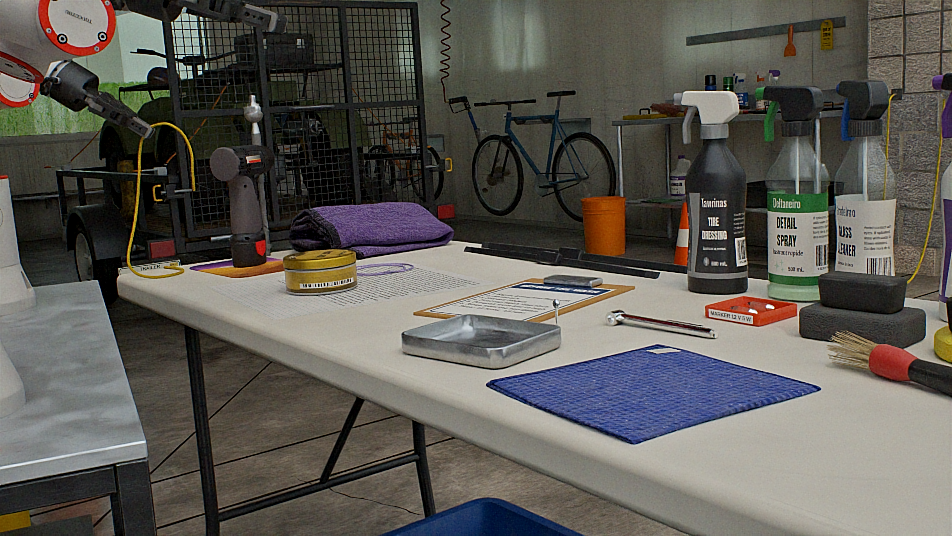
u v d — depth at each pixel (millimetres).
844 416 709
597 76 7283
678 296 1183
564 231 7622
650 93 6869
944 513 539
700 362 856
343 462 2751
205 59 6362
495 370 895
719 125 1155
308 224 1735
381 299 1281
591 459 686
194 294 1411
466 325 1049
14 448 822
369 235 1693
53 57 996
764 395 750
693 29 6471
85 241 5547
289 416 3216
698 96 1165
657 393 773
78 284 1722
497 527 1716
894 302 889
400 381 899
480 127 8584
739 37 6157
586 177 6996
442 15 8047
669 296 1187
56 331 1313
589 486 693
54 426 878
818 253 1091
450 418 834
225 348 4271
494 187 8543
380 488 2540
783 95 1094
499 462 2676
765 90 1110
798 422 703
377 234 1704
